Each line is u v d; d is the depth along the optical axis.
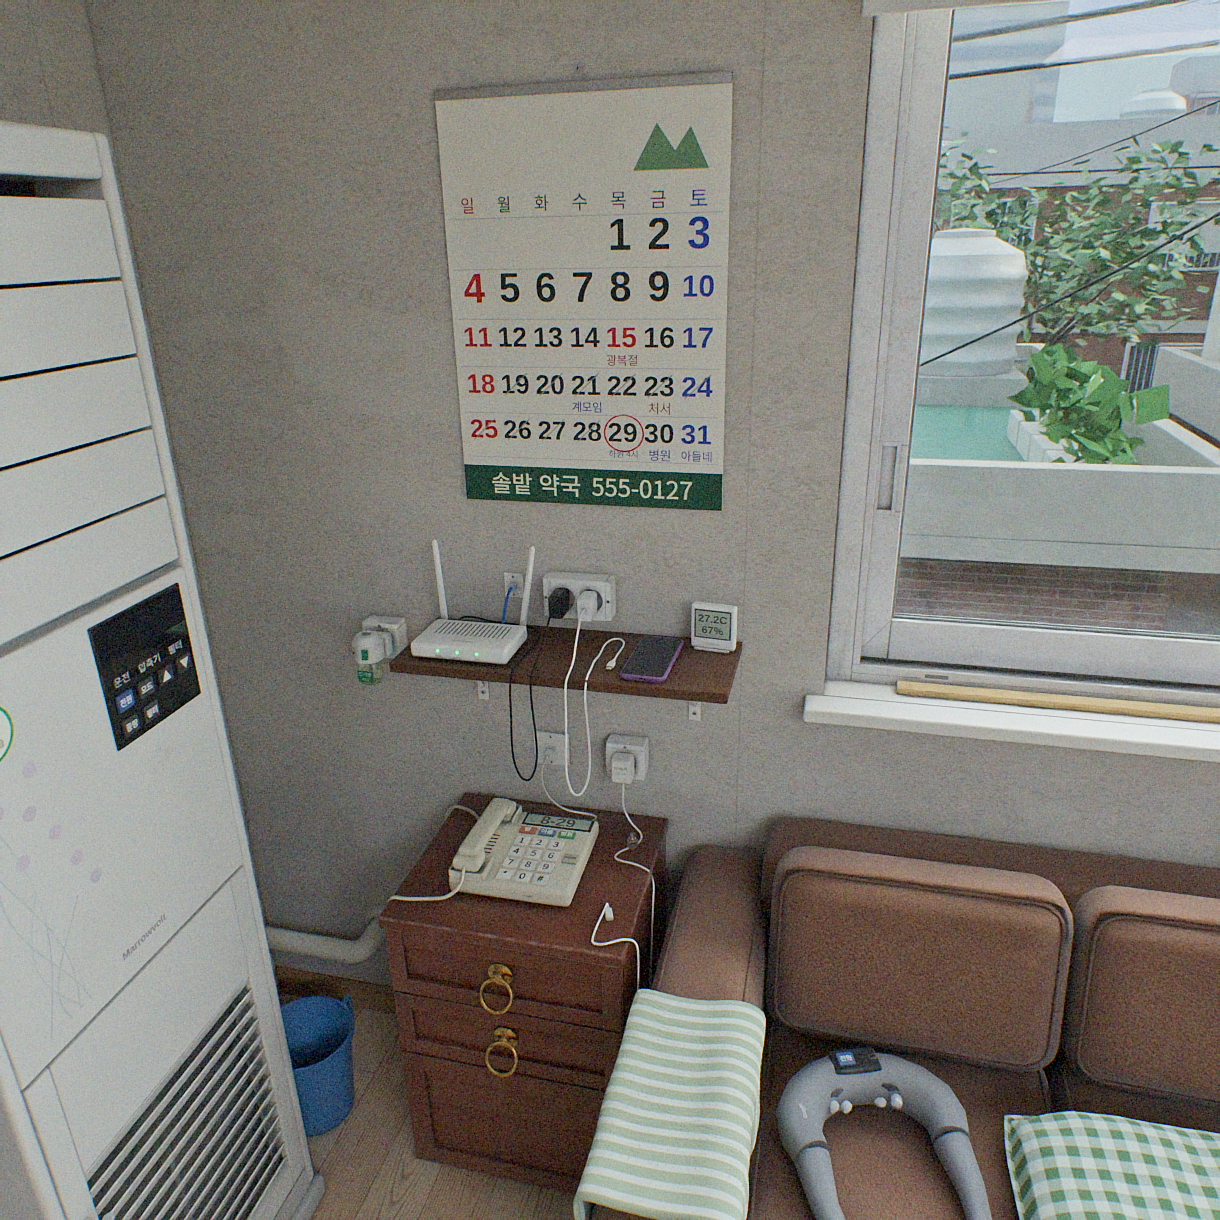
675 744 1.691
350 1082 1.862
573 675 1.476
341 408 1.608
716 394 1.435
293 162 1.471
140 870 1.201
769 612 1.552
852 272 1.331
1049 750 1.521
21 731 1.007
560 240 1.408
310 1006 1.907
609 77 1.316
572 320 1.448
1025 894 1.365
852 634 1.596
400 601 1.723
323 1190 1.709
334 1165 1.775
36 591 1.016
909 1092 1.333
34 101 1.383
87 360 1.061
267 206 1.508
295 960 2.154
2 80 1.330
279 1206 1.588
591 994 1.471
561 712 1.726
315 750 1.906
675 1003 1.342
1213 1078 1.316
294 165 1.473
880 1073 1.353
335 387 1.596
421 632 1.737
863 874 1.417
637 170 1.345
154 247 1.583
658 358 1.436
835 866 1.431
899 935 1.383
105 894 1.145
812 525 1.480
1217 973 1.280
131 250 1.589
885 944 1.391
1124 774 1.504
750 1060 1.246
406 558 1.686
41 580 1.021
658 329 1.420
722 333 1.399
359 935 2.072
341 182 1.464
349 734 1.869
